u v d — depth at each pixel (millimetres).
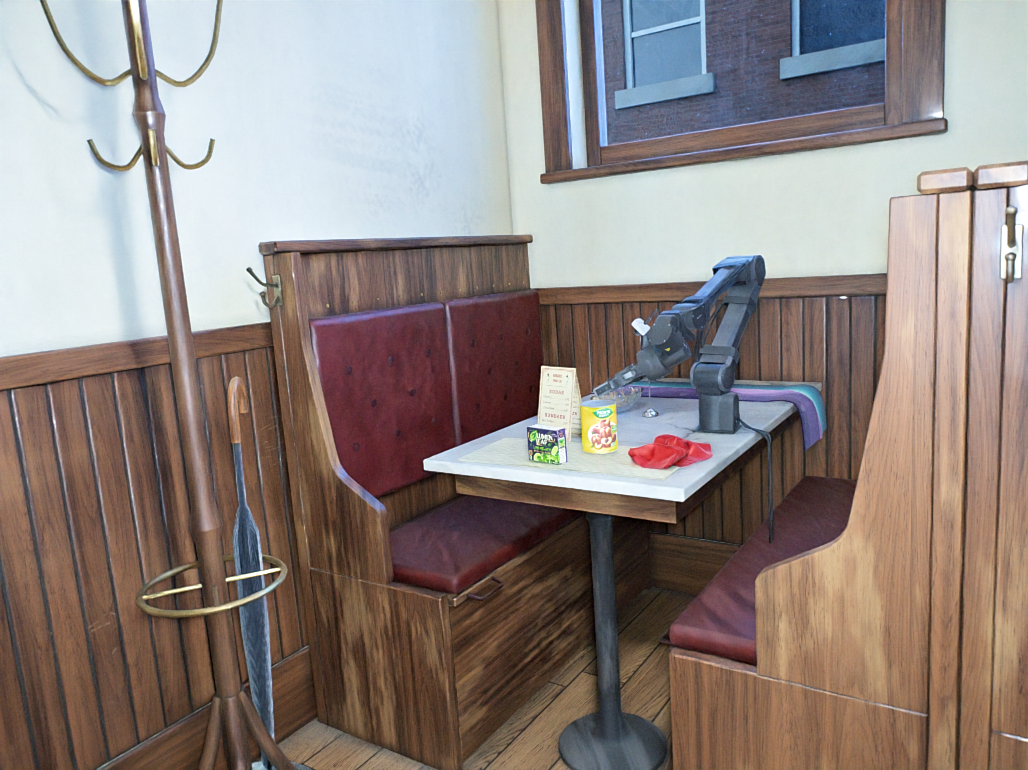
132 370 1611
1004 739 1123
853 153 2134
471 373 2381
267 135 1880
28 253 1440
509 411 2564
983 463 1078
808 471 2348
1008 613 1093
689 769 1427
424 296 2276
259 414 1883
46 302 1469
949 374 1082
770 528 1736
